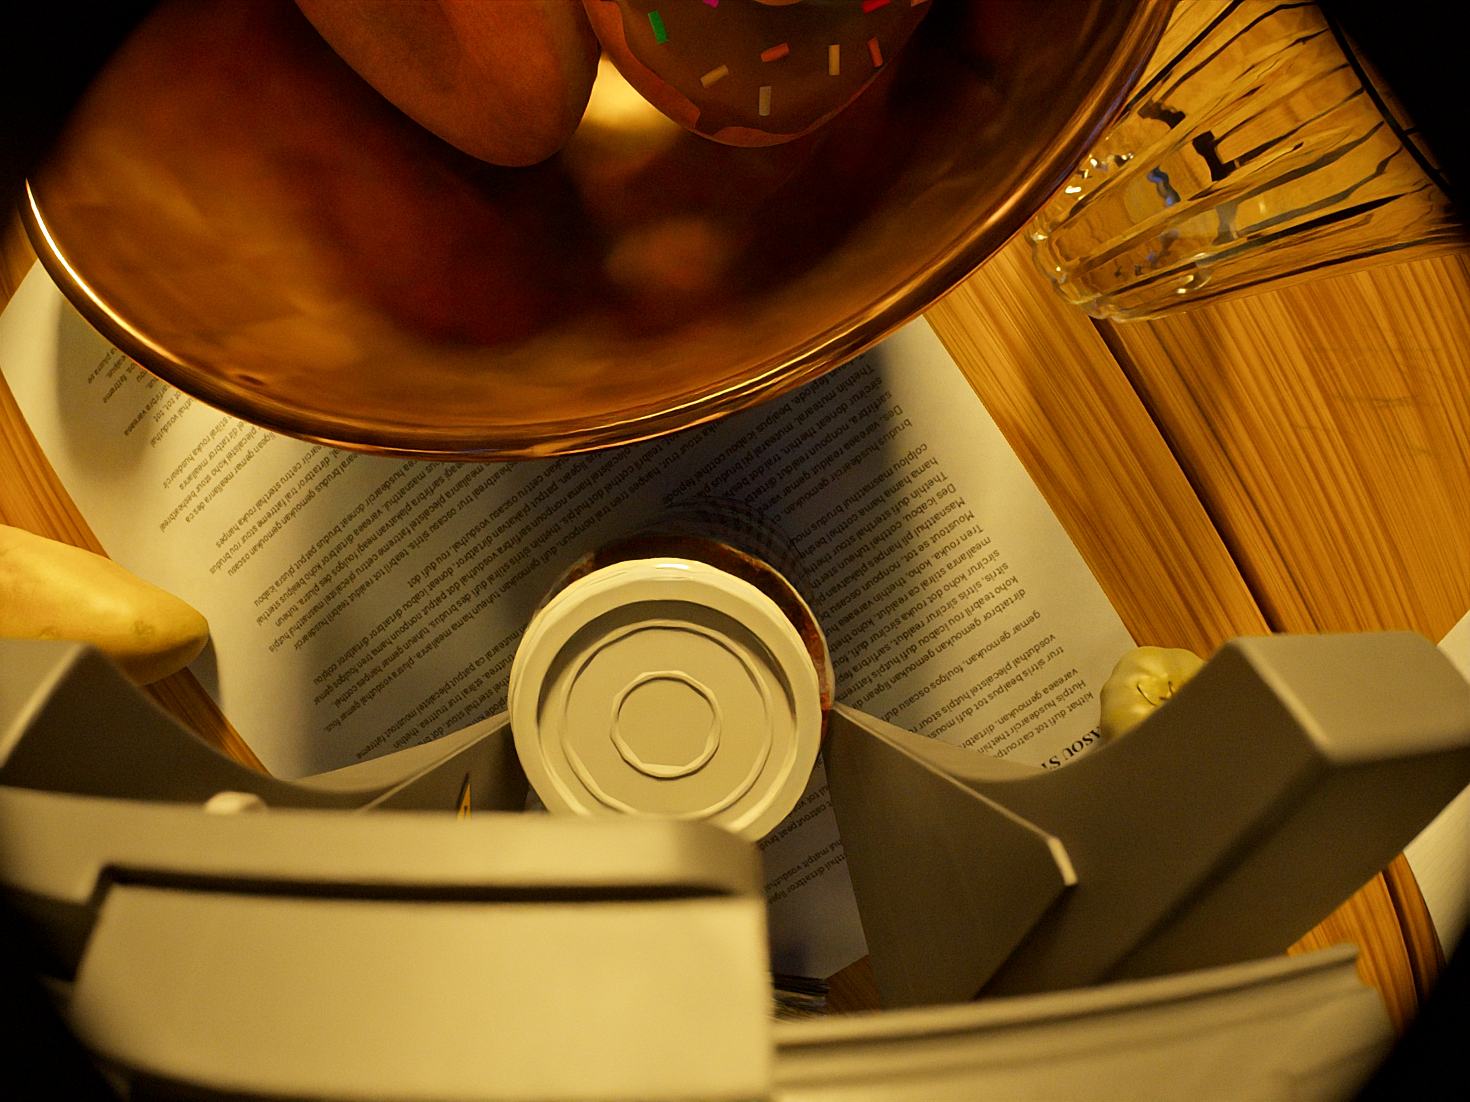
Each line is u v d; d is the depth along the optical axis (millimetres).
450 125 181
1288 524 228
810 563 238
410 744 257
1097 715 243
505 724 126
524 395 149
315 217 178
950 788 86
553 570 243
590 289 193
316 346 150
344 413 122
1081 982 60
